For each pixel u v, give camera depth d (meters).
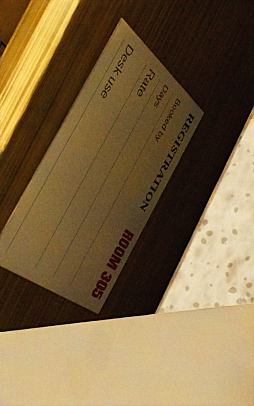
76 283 0.414
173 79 0.426
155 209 0.453
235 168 0.234
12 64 0.340
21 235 0.370
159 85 0.418
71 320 0.423
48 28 0.345
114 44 0.380
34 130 0.357
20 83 0.342
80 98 0.373
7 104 0.340
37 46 0.343
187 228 0.487
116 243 0.431
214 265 0.225
